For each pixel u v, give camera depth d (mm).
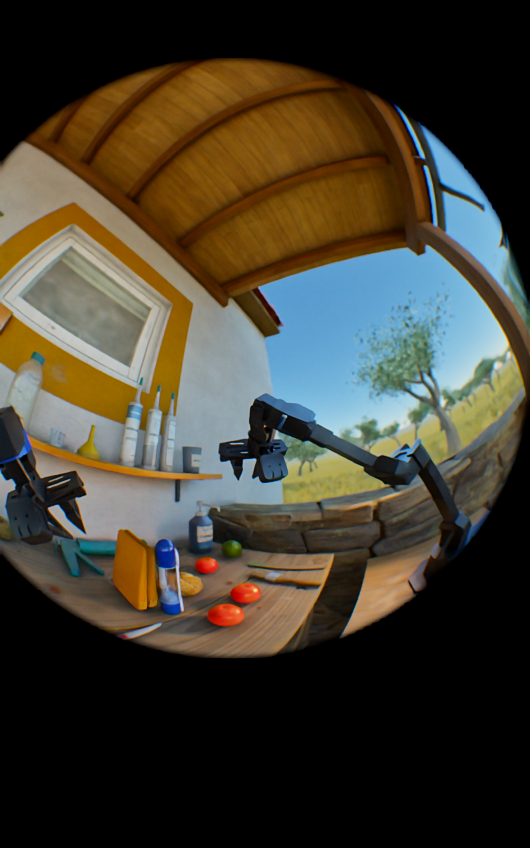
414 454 163
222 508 702
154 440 539
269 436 326
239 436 1170
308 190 782
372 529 302
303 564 269
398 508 287
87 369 522
